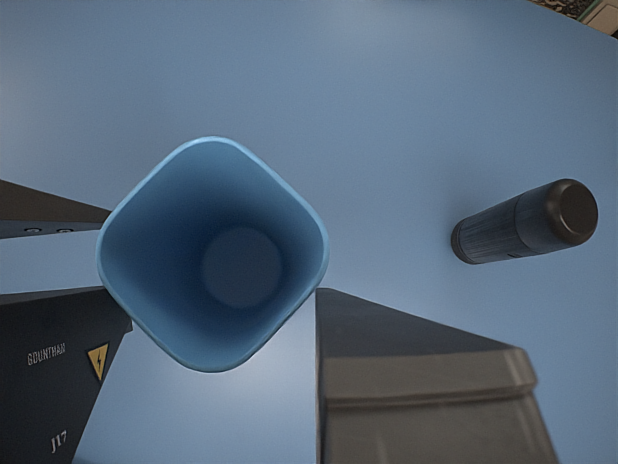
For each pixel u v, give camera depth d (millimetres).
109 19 539
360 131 516
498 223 350
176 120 514
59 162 503
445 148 516
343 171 508
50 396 81
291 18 541
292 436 457
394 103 524
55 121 512
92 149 506
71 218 141
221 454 452
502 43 545
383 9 548
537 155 518
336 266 490
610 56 553
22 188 127
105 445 448
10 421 65
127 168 503
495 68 538
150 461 447
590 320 485
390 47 537
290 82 525
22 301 74
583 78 542
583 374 473
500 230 347
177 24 538
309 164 508
